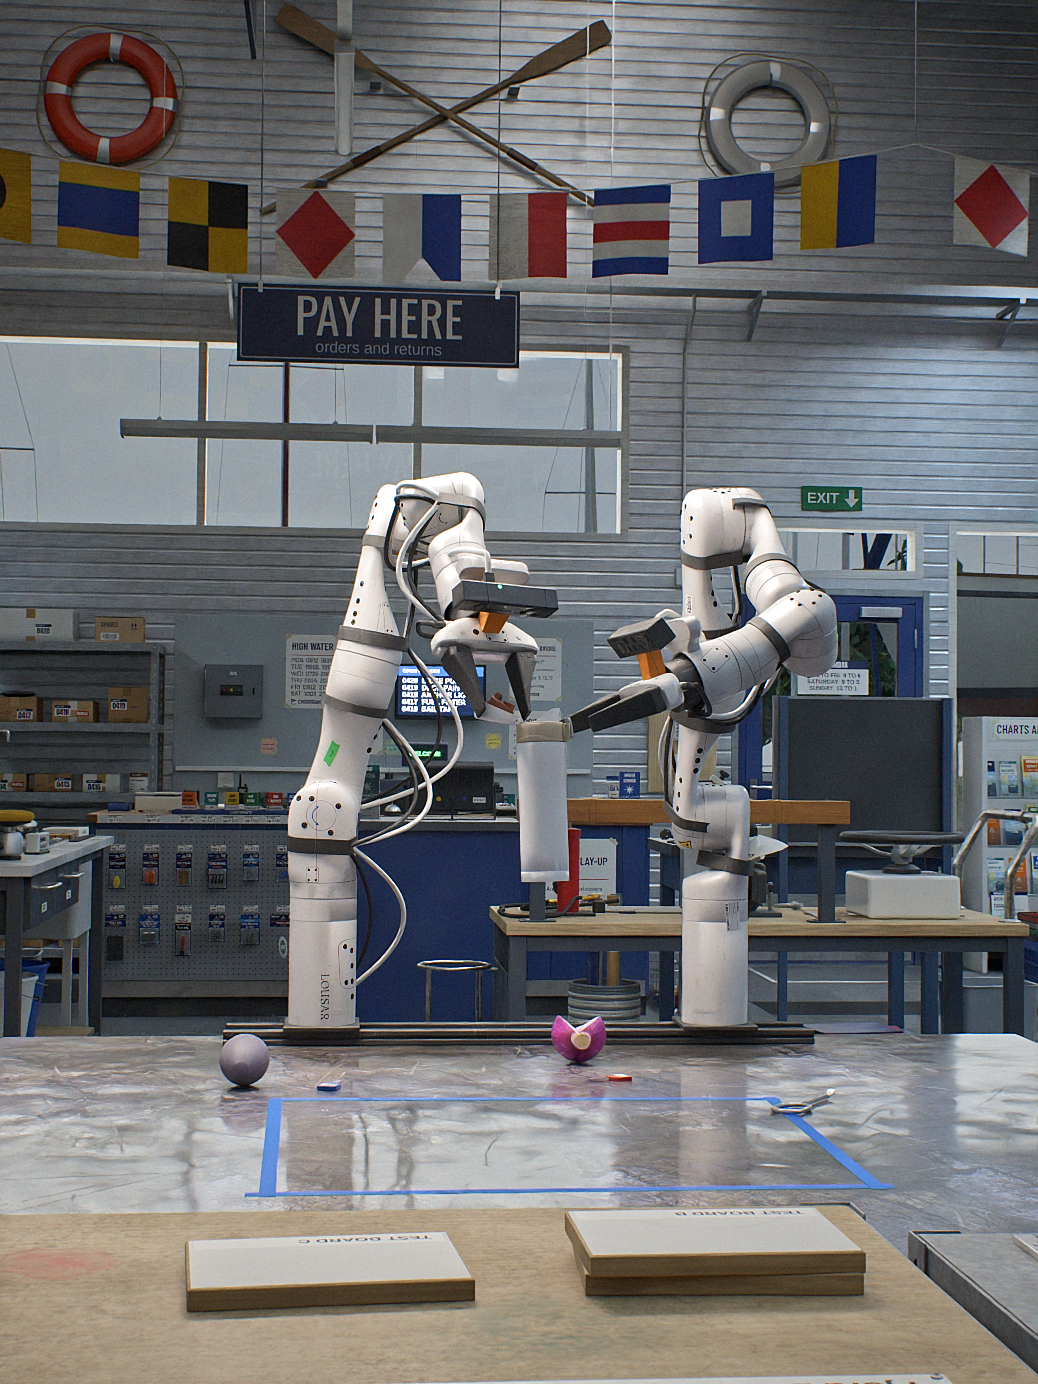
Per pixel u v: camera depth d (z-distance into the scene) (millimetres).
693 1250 1125
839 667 11524
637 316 11464
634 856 9155
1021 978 4870
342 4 8426
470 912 7531
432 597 11299
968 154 11676
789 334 11541
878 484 11557
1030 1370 994
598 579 11389
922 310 11618
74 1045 2644
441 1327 1053
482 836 7545
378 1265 1132
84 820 11090
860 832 5208
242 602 11202
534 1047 2662
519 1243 1235
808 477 11521
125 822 8928
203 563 11190
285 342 9019
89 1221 1284
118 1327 1049
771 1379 945
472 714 11190
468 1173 1859
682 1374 978
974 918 5028
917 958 11481
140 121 11247
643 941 4798
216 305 11249
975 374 11633
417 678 11170
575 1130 2076
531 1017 9039
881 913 4967
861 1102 2263
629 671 11386
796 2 11616
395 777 11225
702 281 11096
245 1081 2310
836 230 9576
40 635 10732
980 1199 1772
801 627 2328
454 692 11186
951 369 11621
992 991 7011
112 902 8930
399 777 11227
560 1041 2515
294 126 11325
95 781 10784
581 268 11445
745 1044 2709
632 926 4779
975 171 9602
